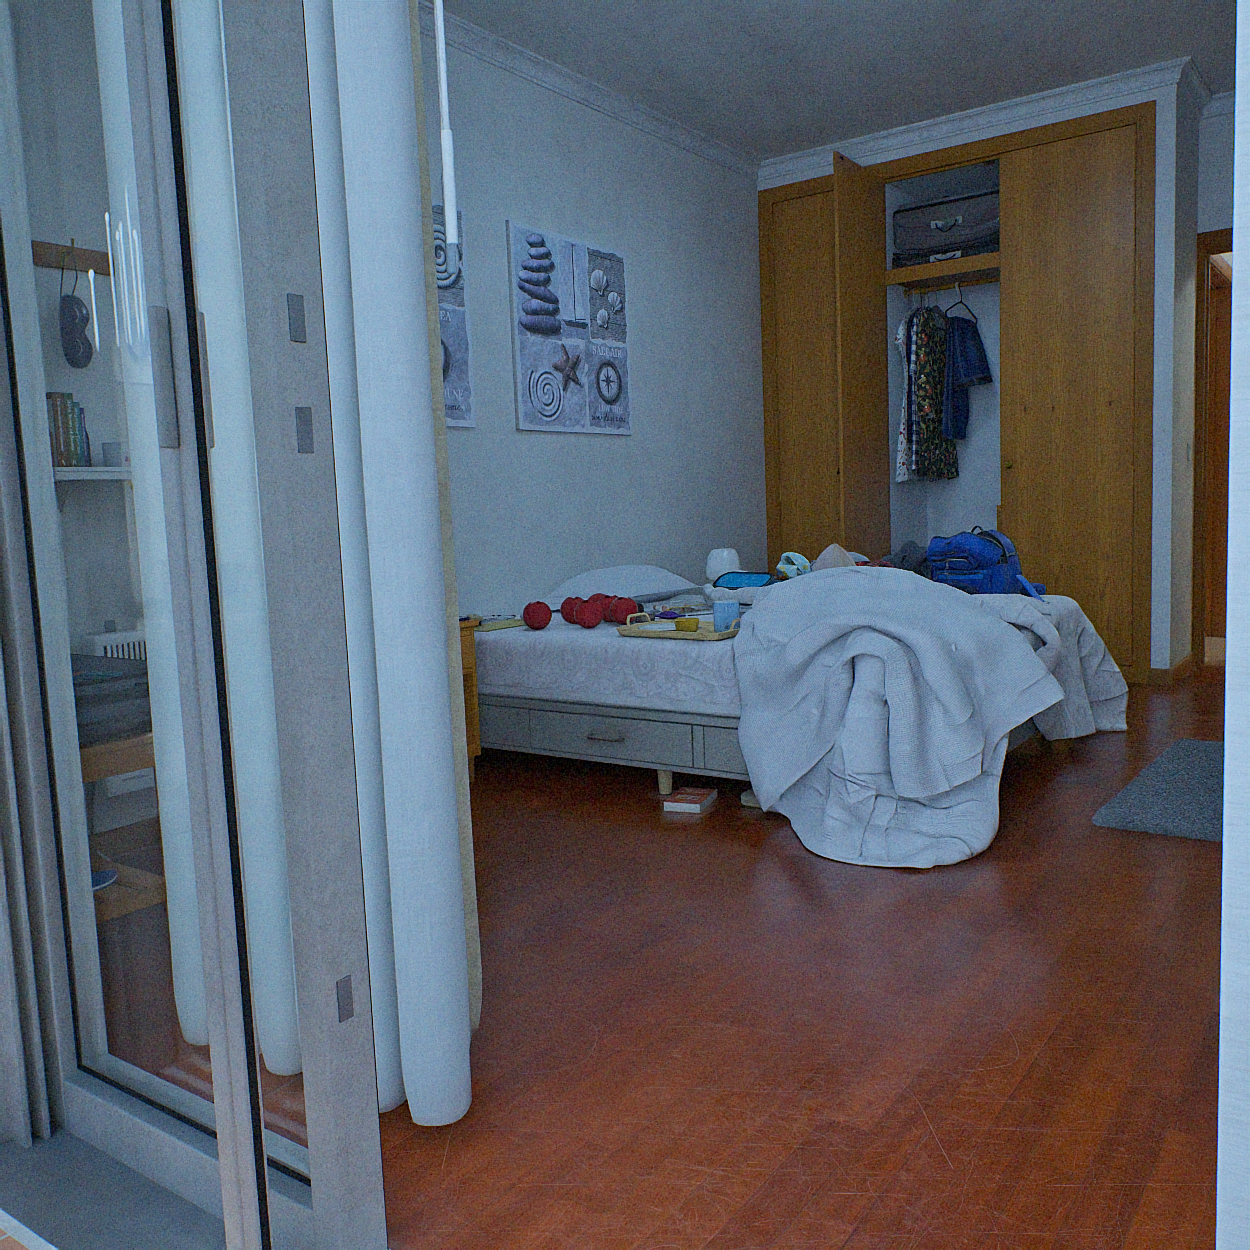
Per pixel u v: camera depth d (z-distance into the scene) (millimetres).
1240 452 757
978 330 5890
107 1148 1583
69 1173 1541
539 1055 1829
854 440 5270
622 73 4555
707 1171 1492
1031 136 5063
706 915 2420
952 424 5688
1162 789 3198
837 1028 1879
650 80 4643
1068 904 2396
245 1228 1202
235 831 1154
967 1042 1813
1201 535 5389
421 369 1443
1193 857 2663
